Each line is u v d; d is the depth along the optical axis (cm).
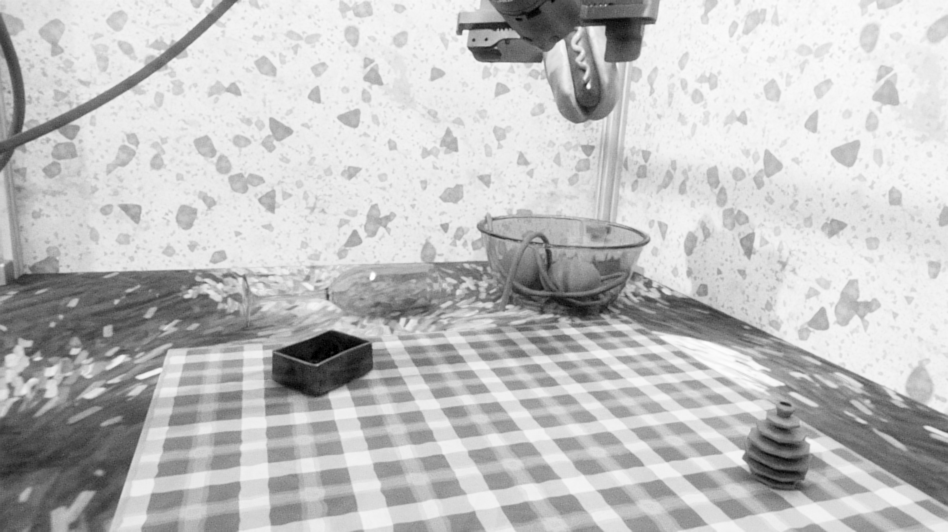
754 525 38.8
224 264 90.0
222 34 83.0
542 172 103.2
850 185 64.6
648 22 49.0
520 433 48.2
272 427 47.1
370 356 57.0
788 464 41.5
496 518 38.1
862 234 63.4
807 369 64.7
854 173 64.1
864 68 62.8
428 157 96.2
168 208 85.8
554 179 104.2
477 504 39.3
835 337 66.7
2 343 59.6
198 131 84.8
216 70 83.8
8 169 77.8
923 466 47.0
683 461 45.7
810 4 68.6
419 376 57.5
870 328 62.9
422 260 99.9
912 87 58.2
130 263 85.9
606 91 54.0
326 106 89.5
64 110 79.2
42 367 55.1
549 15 46.5
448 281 89.7
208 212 87.6
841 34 65.1
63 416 47.1
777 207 73.7
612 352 66.0
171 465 41.6
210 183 86.8
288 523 36.6
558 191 105.0
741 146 78.9
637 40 50.1
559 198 105.4
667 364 63.6
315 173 91.2
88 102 41.2
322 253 94.3
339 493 39.6
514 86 98.1
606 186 104.4
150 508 37.2
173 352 59.6
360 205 94.5
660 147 94.6
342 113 90.5
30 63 76.9
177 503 37.8
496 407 52.3
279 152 88.9
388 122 93.0
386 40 90.1
